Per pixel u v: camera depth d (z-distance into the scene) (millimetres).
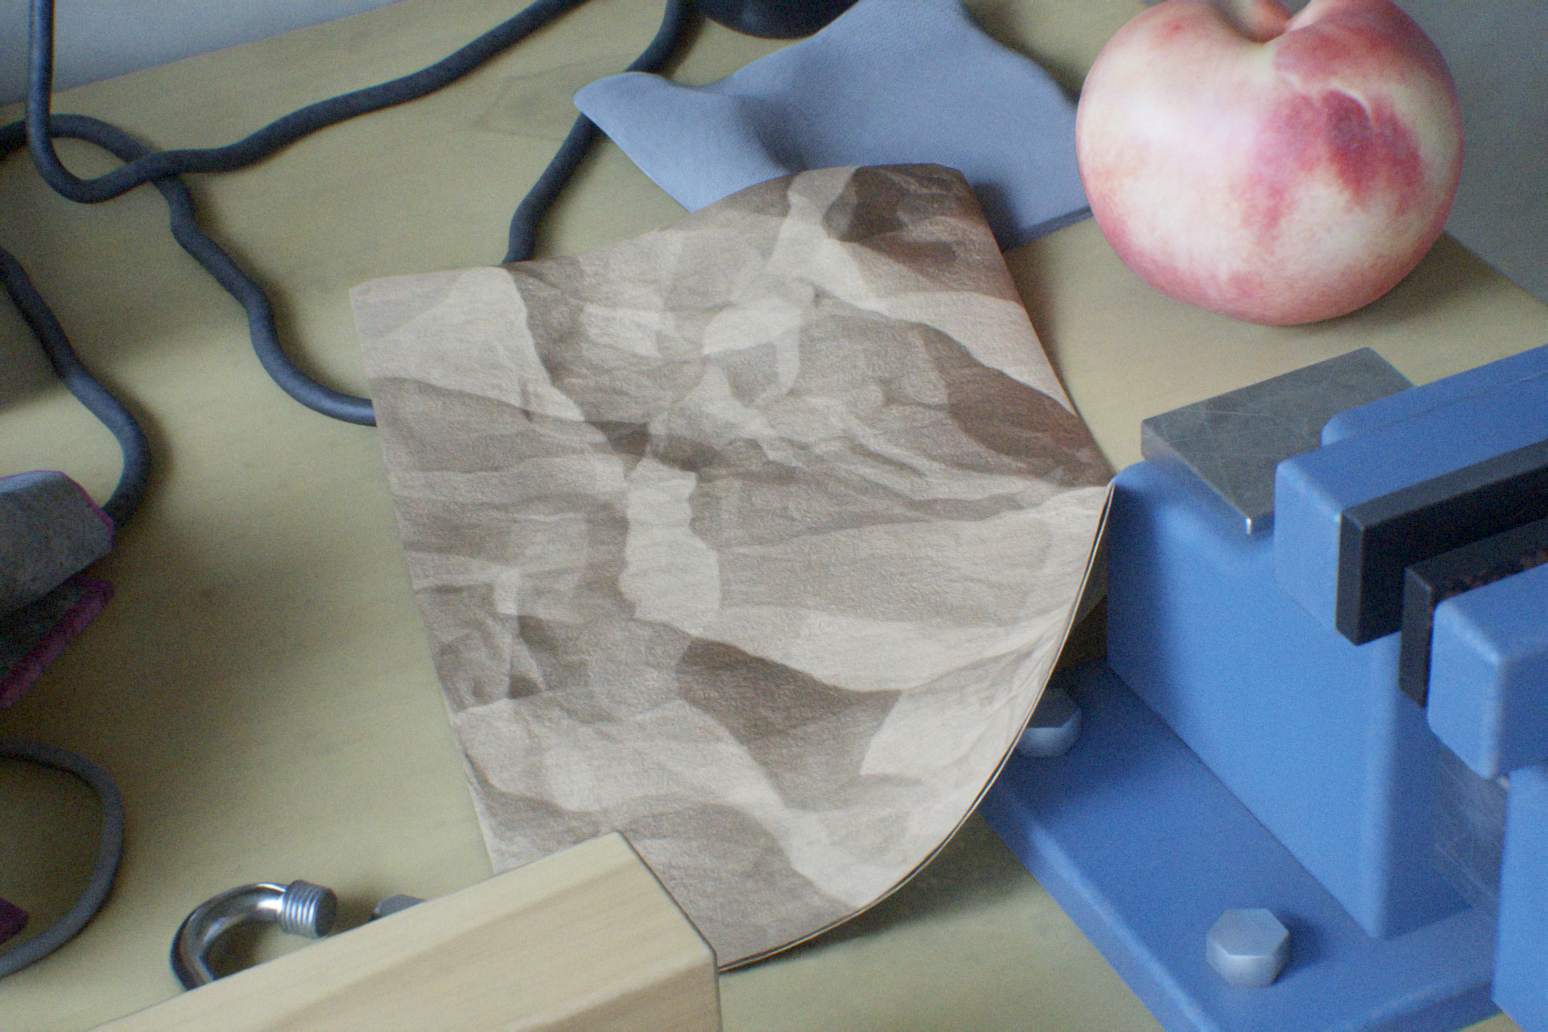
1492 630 580
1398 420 636
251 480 860
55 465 871
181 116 1017
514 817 746
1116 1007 690
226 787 763
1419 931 682
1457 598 588
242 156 985
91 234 964
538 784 754
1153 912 691
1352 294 863
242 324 921
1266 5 878
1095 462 842
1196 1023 667
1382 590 613
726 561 818
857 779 743
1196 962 679
